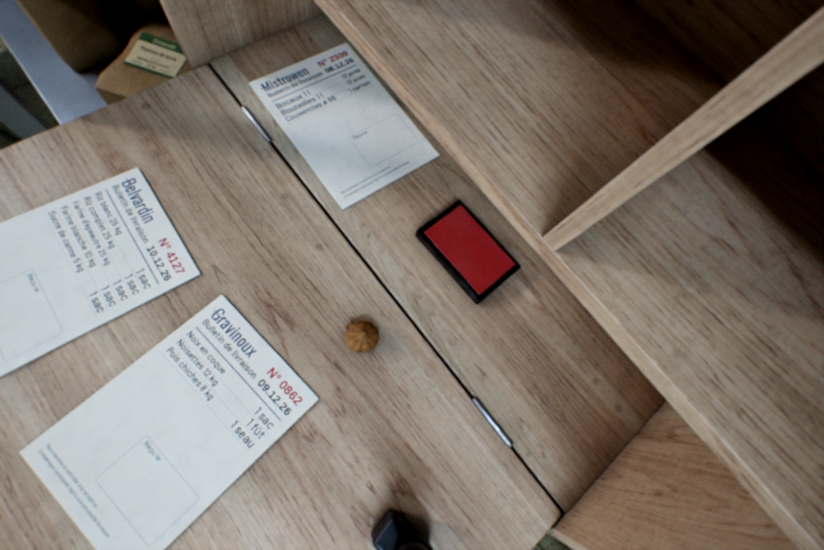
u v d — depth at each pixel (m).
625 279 0.197
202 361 0.365
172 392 0.353
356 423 0.370
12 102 0.441
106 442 0.334
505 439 0.383
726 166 0.231
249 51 0.485
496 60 0.230
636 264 0.201
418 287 0.421
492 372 0.405
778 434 0.183
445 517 0.356
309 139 0.456
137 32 0.745
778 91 0.095
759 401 0.187
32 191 0.392
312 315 0.395
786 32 0.218
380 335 0.399
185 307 0.379
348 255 0.421
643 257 0.203
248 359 0.371
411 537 0.321
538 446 0.388
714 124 0.110
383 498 0.354
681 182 0.222
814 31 0.085
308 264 0.411
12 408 0.333
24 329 0.351
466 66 0.225
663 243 0.207
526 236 0.206
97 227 0.389
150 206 0.403
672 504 0.297
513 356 0.413
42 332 0.352
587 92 0.233
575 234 0.177
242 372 0.367
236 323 0.380
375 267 0.421
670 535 0.275
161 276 0.383
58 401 0.340
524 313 0.430
